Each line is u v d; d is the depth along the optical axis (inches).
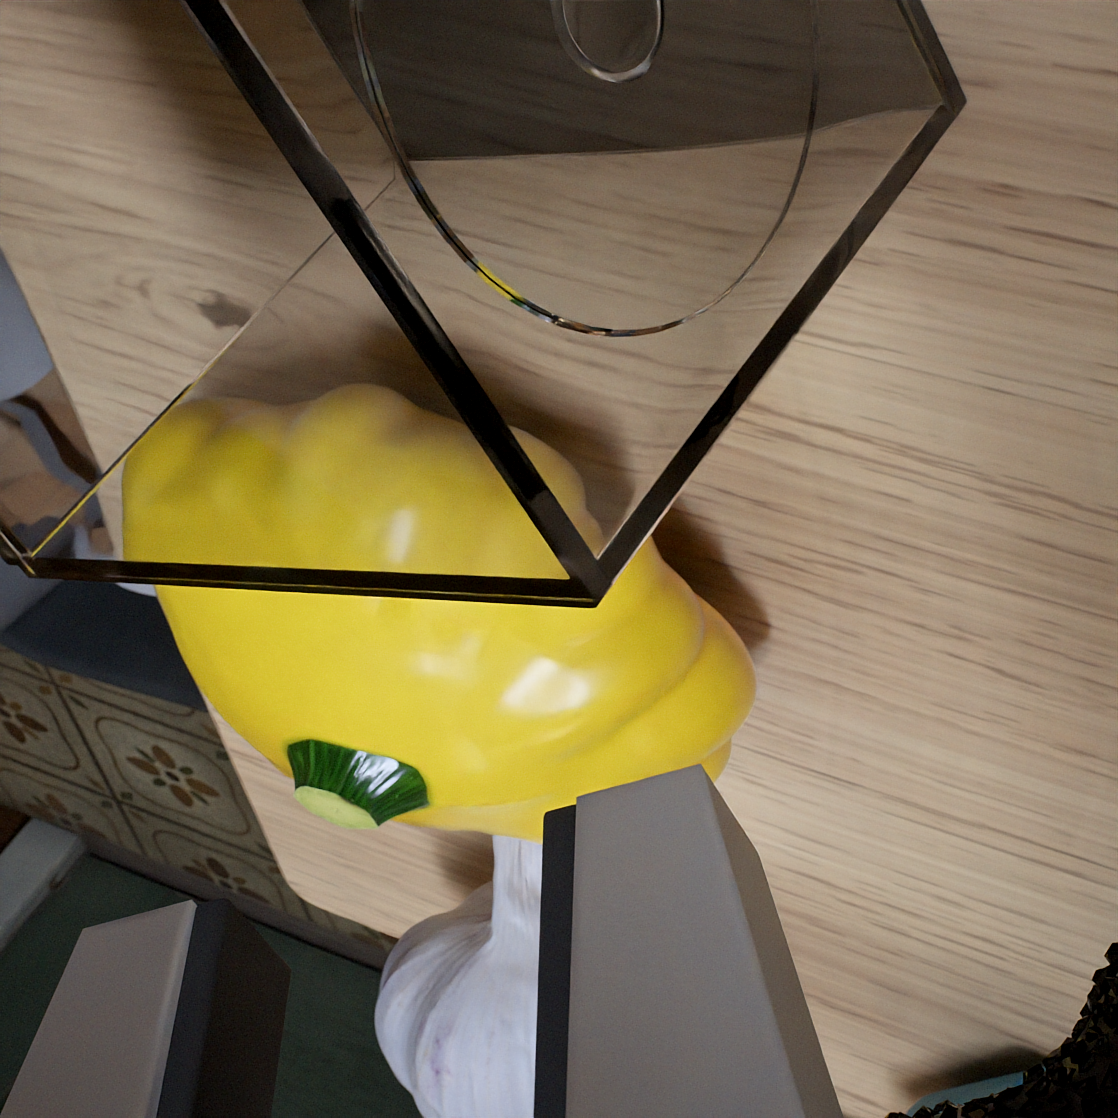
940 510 11.16
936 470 10.94
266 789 17.69
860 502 11.41
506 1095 14.48
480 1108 14.52
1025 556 11.11
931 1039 15.47
